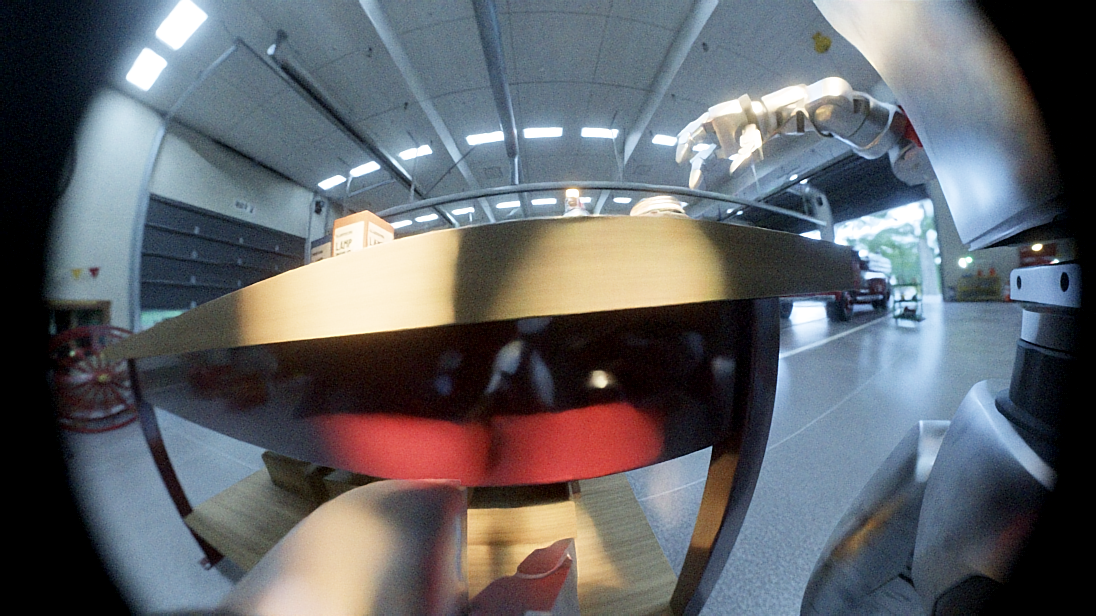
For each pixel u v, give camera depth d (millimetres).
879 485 59
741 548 364
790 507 415
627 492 537
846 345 1631
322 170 3949
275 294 67
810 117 122
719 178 7256
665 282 82
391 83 2221
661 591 235
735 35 1807
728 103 178
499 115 3342
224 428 109
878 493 56
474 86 3246
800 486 469
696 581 163
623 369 146
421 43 1976
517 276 77
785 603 174
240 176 2065
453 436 139
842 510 298
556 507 390
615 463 149
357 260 71
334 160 3838
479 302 77
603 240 79
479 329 138
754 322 143
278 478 354
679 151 235
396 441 135
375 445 133
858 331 1991
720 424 156
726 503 154
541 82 3423
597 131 5188
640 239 80
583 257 79
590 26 2158
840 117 95
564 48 2615
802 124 133
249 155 2106
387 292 73
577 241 79
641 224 80
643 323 146
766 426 149
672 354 149
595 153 6270
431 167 5732
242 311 63
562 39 2419
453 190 7433
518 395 141
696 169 266
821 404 873
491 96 3620
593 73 3230
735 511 152
